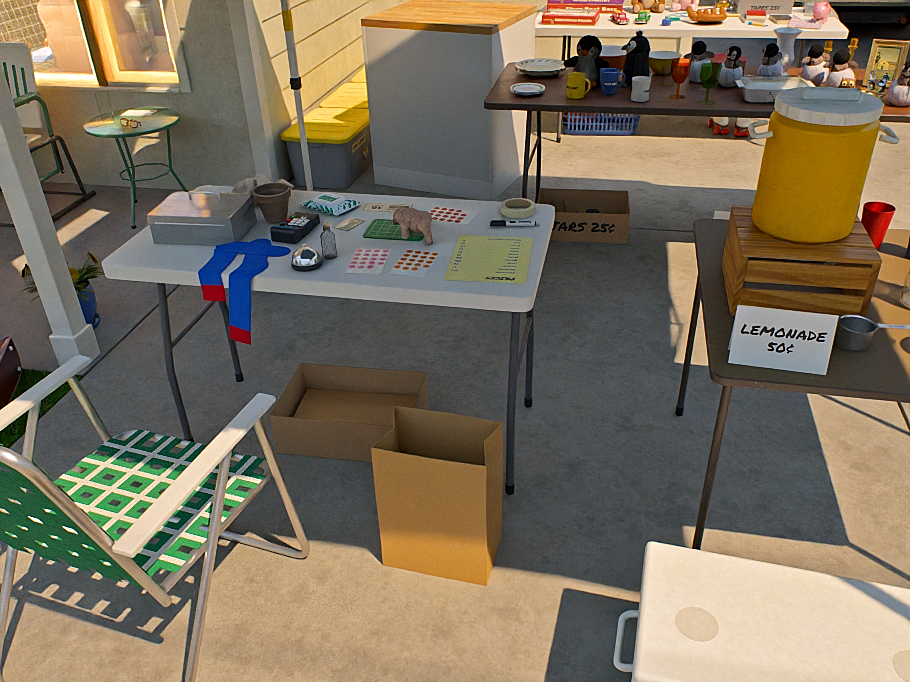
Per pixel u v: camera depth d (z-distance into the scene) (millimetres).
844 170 1722
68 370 1950
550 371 2976
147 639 2010
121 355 3151
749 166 4758
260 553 2245
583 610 2049
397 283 2043
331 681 1895
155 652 1977
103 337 3272
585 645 1960
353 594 2113
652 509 2351
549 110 3402
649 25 4759
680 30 4649
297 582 2153
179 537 1764
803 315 1652
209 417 2791
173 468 1988
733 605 1612
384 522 2100
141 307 3480
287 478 2509
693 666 1496
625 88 3577
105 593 2139
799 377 1677
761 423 2680
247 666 1936
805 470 2477
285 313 3402
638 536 2261
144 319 3391
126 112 4236
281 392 2907
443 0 4601
